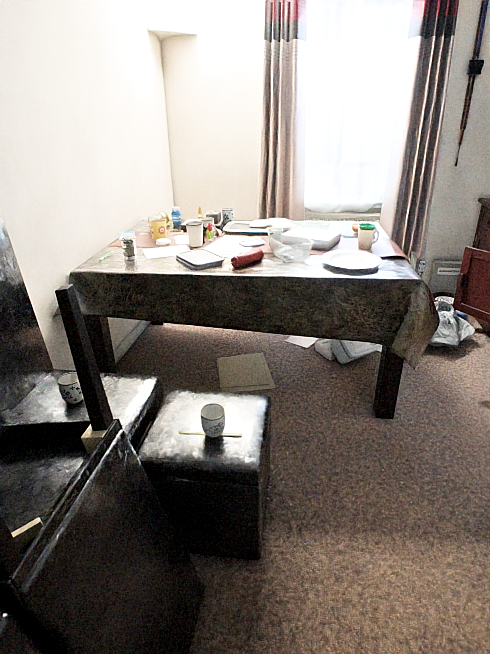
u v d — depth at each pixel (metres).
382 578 1.394
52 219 1.908
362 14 2.785
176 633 1.143
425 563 1.438
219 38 2.959
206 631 1.254
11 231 1.650
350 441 1.986
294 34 2.715
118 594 0.953
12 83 1.594
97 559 0.912
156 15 2.908
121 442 1.077
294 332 1.942
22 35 1.625
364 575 1.404
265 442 1.384
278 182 3.137
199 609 1.289
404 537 1.530
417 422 2.100
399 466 1.841
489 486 1.732
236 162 3.314
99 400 1.022
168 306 1.939
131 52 2.571
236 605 1.322
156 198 3.144
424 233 3.142
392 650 1.200
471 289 2.844
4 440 1.198
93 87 2.171
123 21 2.439
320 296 1.850
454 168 3.097
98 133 2.255
